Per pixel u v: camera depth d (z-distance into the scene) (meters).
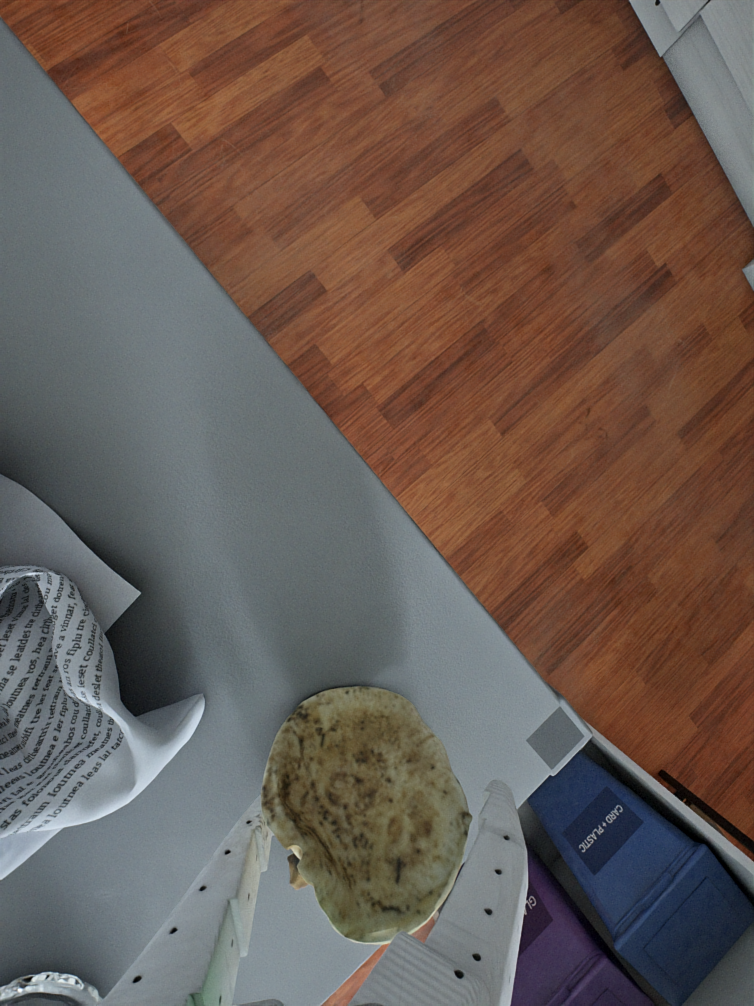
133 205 0.125
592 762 1.128
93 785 0.107
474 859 0.104
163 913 0.142
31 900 0.132
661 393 1.213
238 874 0.105
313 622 0.146
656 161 1.159
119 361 0.127
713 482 1.277
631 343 1.180
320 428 0.142
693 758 1.338
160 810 0.139
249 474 0.138
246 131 0.927
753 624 1.354
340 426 1.018
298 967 0.154
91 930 0.137
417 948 0.077
